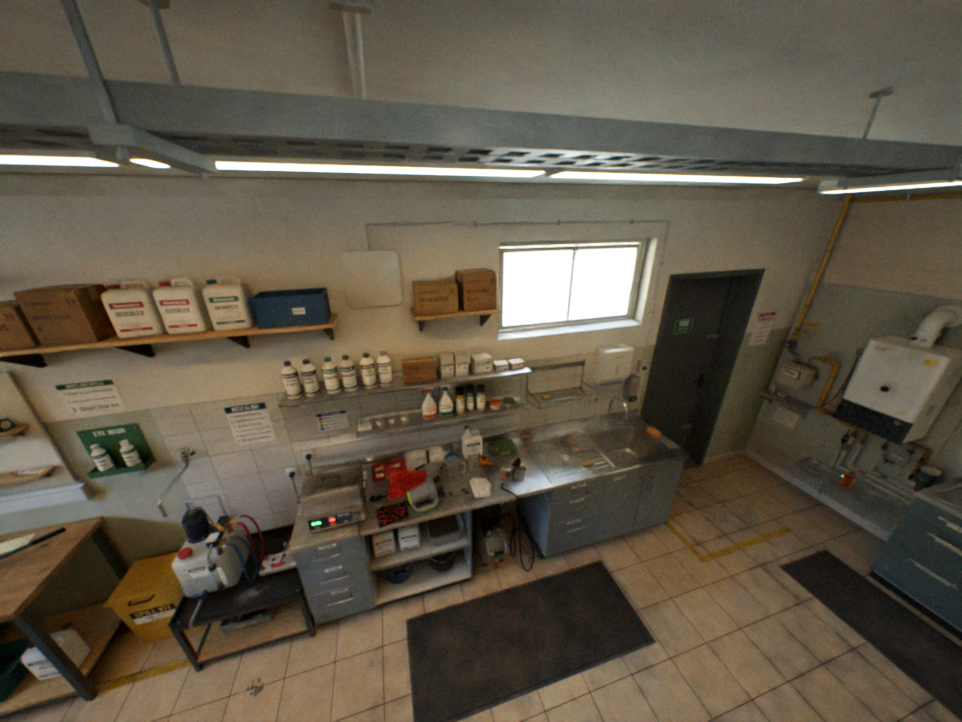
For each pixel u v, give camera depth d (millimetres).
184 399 2045
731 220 2682
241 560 2055
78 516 2128
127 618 2119
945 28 436
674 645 2206
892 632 2258
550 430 2957
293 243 1897
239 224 1795
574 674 2070
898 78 591
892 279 2676
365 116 334
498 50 477
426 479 2435
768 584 2567
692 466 3807
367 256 2012
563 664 2115
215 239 1790
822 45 475
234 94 301
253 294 1937
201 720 1898
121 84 280
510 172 1120
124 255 1710
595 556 2799
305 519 1968
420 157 434
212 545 2041
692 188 2407
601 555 2807
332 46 461
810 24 423
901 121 855
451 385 2525
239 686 2037
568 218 2296
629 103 698
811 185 2456
